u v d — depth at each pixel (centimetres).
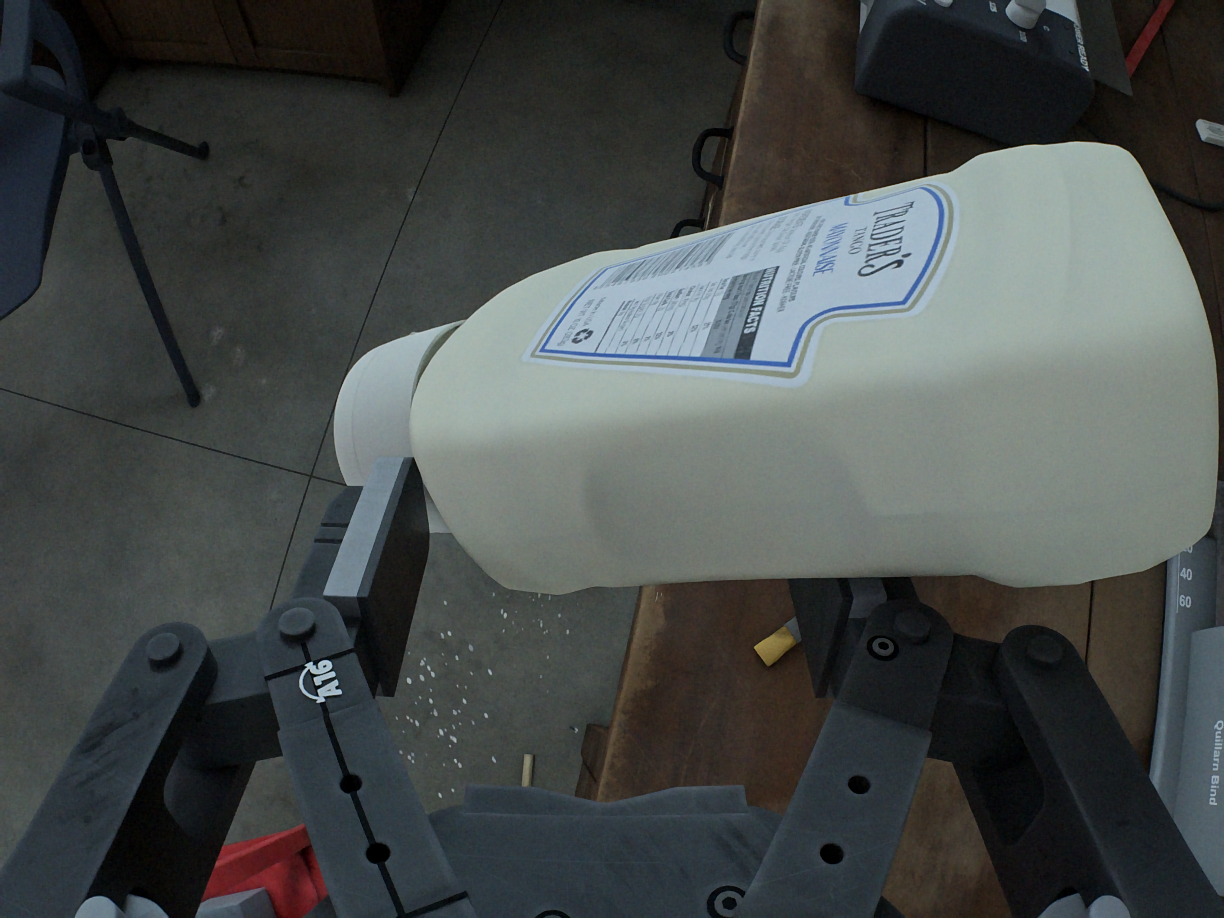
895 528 9.0
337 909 6.4
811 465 9.3
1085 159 9.3
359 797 7.5
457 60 155.2
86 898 6.6
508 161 147.8
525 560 12.1
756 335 9.9
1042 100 51.2
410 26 144.5
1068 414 7.3
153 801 8.1
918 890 40.9
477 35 157.8
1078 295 7.4
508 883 7.4
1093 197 8.3
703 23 163.8
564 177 147.5
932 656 9.8
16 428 124.1
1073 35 48.7
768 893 6.7
